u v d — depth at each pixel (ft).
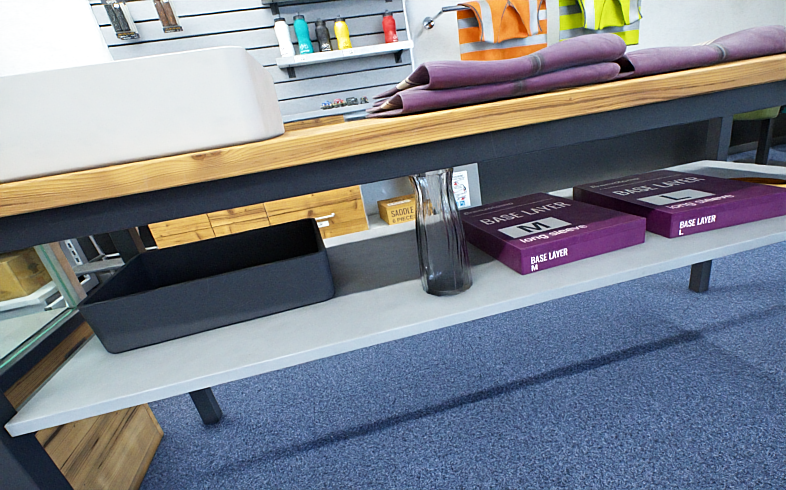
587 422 2.966
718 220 2.244
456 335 4.331
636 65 1.943
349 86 7.661
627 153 9.696
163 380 1.658
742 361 3.317
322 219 7.075
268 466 3.029
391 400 3.514
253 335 1.909
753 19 9.210
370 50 7.013
